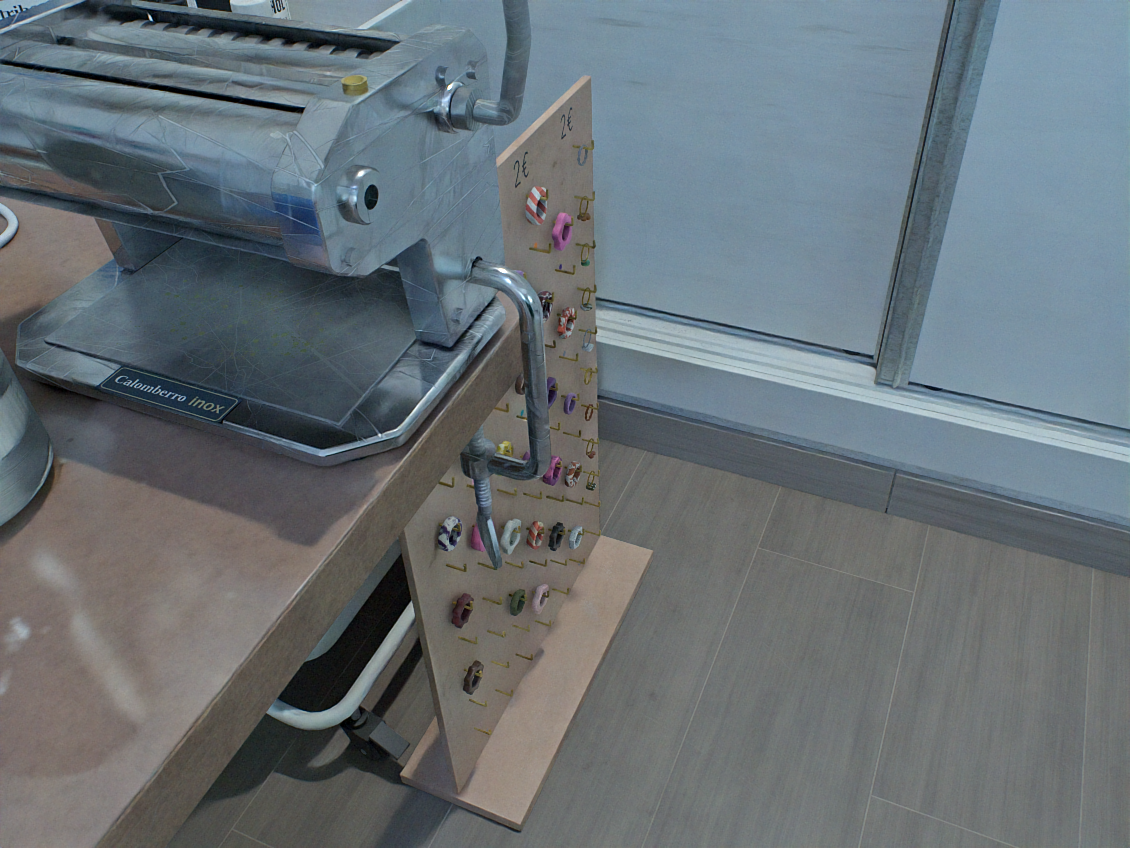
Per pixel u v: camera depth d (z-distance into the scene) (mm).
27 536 359
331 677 1188
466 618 916
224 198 321
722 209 1254
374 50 403
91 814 276
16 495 355
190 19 431
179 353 416
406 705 1154
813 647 1195
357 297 444
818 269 1251
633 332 1379
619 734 1115
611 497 1400
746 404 1339
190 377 403
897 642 1196
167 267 469
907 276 1168
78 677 311
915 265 1156
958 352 1199
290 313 436
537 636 1173
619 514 1374
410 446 388
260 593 334
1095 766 1065
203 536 355
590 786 1069
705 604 1250
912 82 1066
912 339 1211
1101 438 1182
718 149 1206
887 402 1255
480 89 383
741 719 1124
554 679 1155
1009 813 1029
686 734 1112
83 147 337
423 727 1131
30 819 276
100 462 388
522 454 984
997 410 1232
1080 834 1010
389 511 380
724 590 1266
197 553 349
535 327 419
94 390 406
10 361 441
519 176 825
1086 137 993
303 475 378
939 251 1128
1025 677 1152
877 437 1284
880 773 1068
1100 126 982
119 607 332
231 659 314
